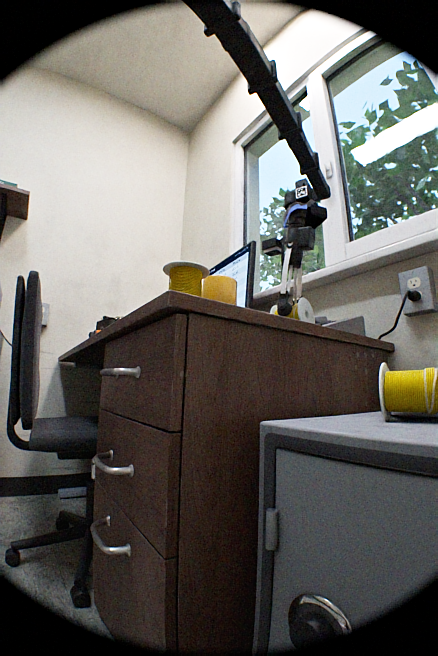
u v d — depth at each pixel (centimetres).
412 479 24.0
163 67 175.5
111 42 154.0
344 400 62.3
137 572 41.0
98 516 61.4
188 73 180.5
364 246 92.6
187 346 41.6
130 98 199.2
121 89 191.1
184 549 36.2
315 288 106.4
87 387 159.6
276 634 31.7
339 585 27.2
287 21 140.7
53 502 128.7
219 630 36.6
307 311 71.8
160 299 41.9
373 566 24.9
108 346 71.0
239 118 169.6
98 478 64.2
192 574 36.2
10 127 150.7
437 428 31.4
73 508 124.8
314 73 120.7
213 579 37.8
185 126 226.6
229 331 46.4
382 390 40.2
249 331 49.0
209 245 176.5
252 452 45.4
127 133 198.3
